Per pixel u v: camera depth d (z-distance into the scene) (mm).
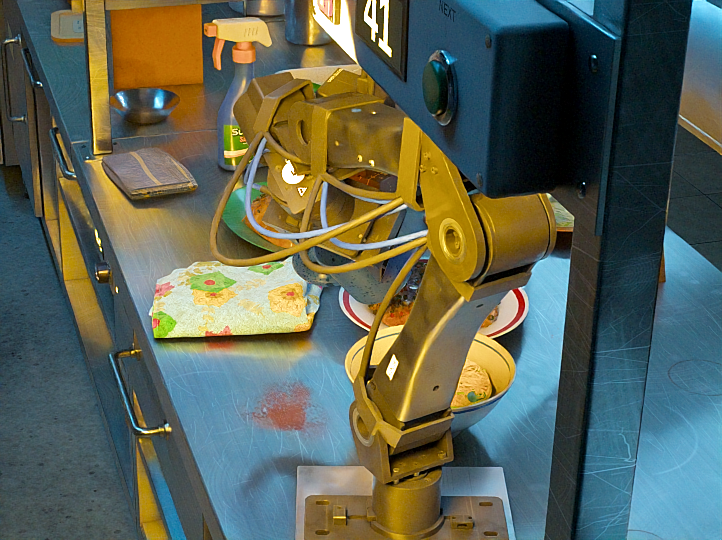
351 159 1297
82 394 3371
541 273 1941
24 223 4177
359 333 1787
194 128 2375
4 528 2919
